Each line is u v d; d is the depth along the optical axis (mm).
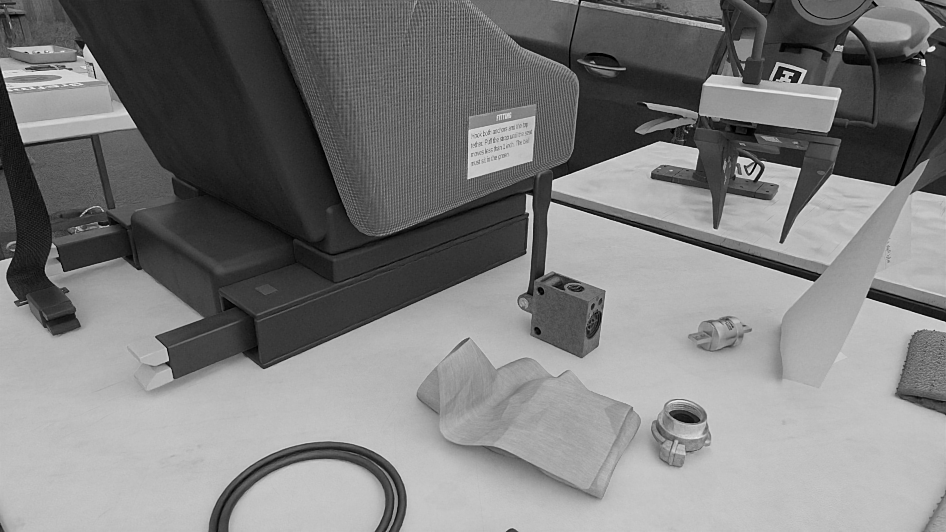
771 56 512
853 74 1646
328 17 440
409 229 631
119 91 674
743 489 433
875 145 1658
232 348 540
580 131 2313
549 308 583
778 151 561
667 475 443
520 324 630
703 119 939
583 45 2148
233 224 654
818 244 830
